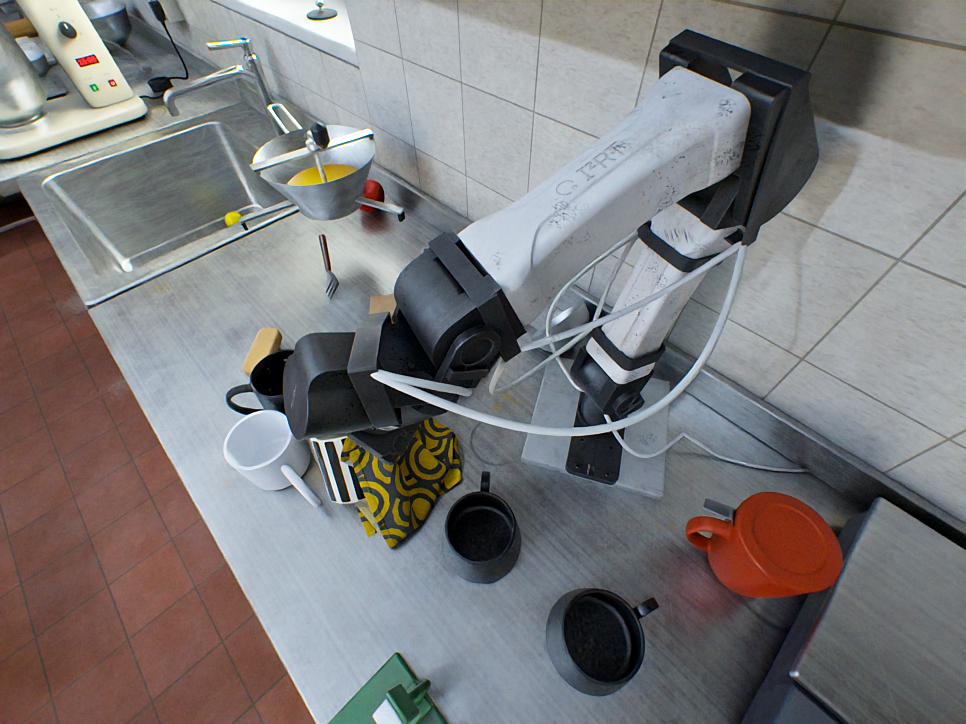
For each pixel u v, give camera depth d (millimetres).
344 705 432
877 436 496
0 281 2209
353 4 729
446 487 573
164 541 1408
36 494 1514
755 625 474
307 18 928
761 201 294
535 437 602
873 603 420
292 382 280
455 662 459
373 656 464
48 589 1328
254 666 1199
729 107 243
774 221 445
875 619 412
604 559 518
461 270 264
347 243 900
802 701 379
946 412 430
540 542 531
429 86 708
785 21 353
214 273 850
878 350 443
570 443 585
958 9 288
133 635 1250
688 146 252
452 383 285
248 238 917
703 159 264
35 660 1217
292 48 963
